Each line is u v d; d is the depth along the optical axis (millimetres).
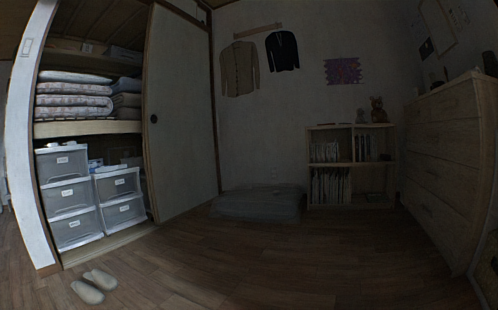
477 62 295
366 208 1309
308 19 1557
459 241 324
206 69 1974
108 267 753
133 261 858
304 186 1809
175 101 1575
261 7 1750
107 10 1083
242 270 824
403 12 1004
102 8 1049
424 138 733
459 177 405
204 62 1938
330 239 1000
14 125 416
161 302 577
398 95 1289
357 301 479
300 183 1824
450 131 473
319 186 1454
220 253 994
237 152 2091
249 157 2035
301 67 1682
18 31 655
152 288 659
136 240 1114
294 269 785
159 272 790
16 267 361
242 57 1882
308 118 1722
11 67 1022
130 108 1341
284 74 1767
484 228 216
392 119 1353
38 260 459
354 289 550
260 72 1872
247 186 1805
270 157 1933
